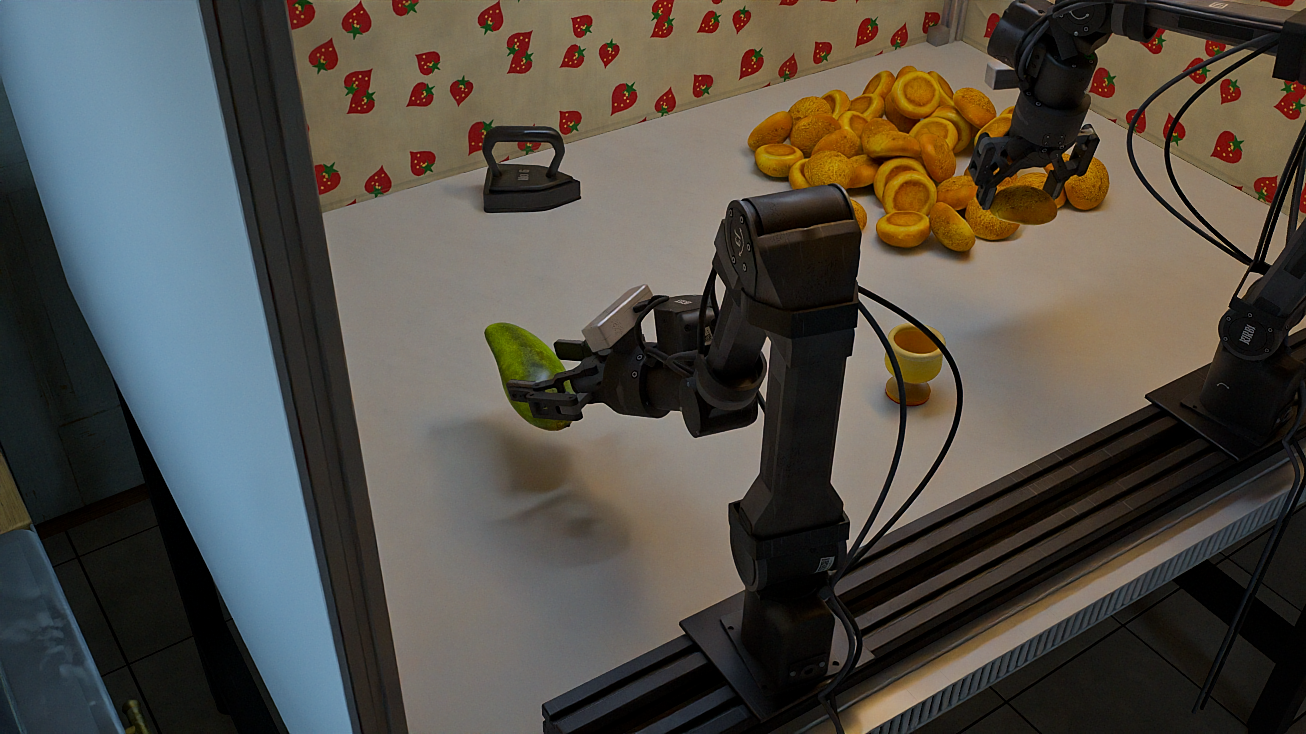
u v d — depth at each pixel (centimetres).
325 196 179.1
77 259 140.2
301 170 57.9
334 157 176.6
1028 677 225.9
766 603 110.1
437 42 175.6
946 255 175.2
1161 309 166.5
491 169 180.6
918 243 174.2
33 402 234.1
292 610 85.9
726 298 105.7
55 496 247.2
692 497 137.8
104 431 245.9
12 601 120.7
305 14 163.3
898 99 192.3
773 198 93.7
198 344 82.5
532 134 176.9
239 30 52.9
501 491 137.9
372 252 172.8
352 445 68.3
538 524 134.2
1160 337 161.8
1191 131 194.3
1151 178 192.5
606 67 193.4
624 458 142.4
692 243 176.2
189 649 226.8
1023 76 139.6
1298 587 243.7
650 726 110.3
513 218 180.1
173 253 78.8
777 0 204.5
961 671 121.0
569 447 143.6
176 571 193.3
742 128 201.9
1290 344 154.5
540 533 133.2
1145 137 201.9
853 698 118.0
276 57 54.4
